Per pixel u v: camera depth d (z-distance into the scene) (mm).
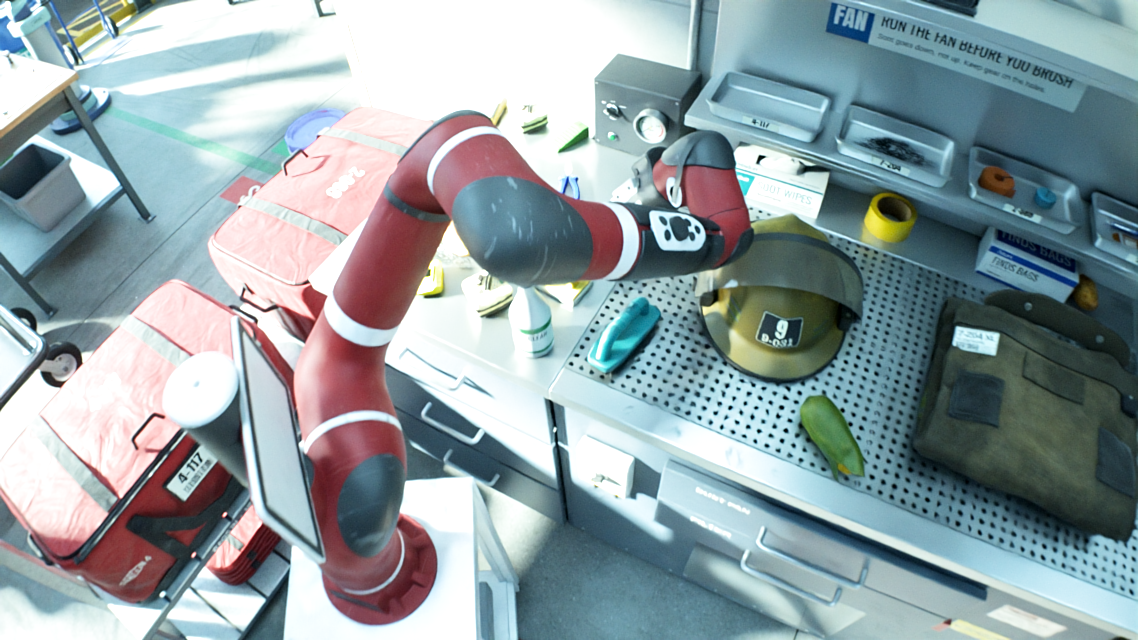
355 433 774
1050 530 836
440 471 1961
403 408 1638
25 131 2164
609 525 1557
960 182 1075
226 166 3069
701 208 900
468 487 1121
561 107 1593
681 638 1596
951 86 1047
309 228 1549
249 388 631
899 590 1002
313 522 672
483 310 1167
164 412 1243
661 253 727
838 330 1094
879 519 888
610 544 1782
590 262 649
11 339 2045
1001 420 850
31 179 2677
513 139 1520
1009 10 812
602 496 1423
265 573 1679
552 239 605
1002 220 1010
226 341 1359
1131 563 776
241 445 589
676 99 1277
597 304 1187
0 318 1853
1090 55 731
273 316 1670
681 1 1269
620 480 1202
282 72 3642
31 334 2053
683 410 1038
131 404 1250
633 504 1365
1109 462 779
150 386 1281
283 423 713
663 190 975
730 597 1535
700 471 1088
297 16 4165
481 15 1564
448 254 1292
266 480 574
